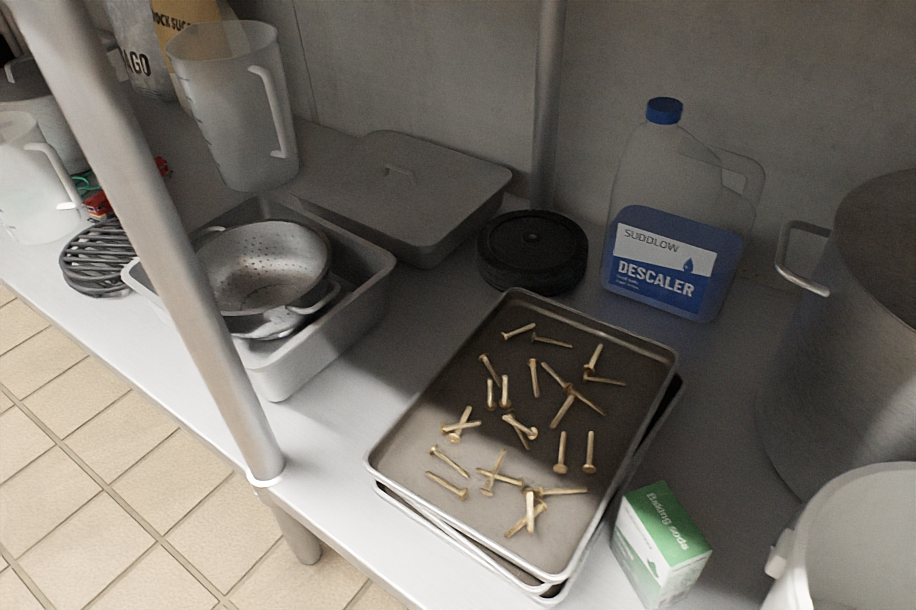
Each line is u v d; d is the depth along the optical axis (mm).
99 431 1085
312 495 712
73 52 381
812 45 758
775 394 694
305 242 943
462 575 638
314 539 861
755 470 711
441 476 666
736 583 620
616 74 935
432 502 644
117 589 881
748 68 817
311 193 1058
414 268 1003
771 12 764
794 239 917
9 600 876
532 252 949
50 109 1168
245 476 757
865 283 525
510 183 1198
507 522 624
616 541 627
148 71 1452
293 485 723
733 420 763
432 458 683
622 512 591
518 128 1107
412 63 1170
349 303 804
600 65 942
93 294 978
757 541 651
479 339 810
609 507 659
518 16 977
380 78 1245
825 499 450
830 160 823
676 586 570
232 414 634
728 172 918
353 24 1203
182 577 889
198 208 1159
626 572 625
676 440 745
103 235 1048
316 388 828
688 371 822
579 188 1103
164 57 1346
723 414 770
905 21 690
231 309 913
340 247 934
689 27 832
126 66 1497
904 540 518
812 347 611
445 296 951
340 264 959
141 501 982
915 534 509
